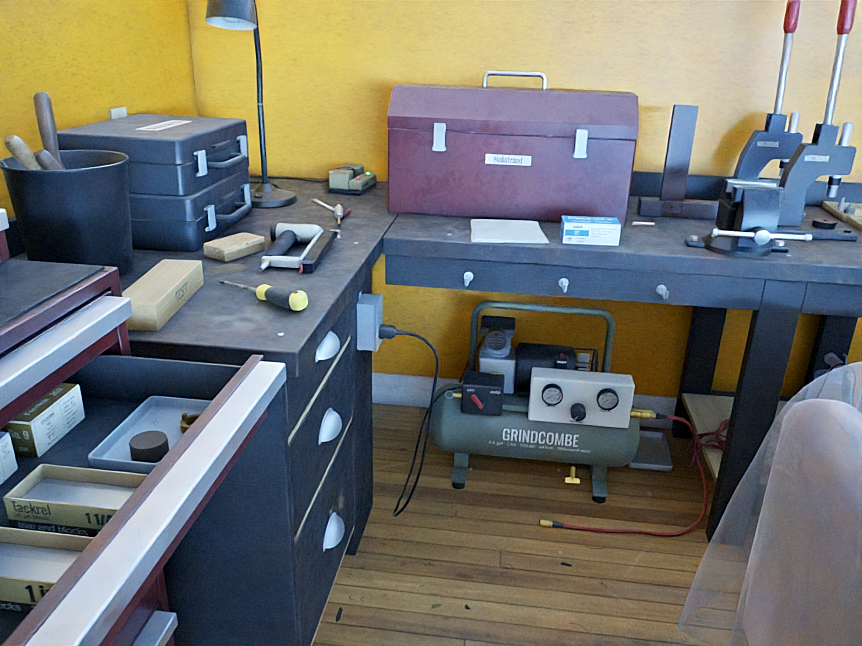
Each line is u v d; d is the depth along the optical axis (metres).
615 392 1.812
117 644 1.009
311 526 1.337
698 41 1.949
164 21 1.962
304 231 1.533
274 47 2.097
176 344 1.067
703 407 2.187
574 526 1.893
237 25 1.658
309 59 2.097
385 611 1.616
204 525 1.220
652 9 1.934
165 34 1.972
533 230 1.697
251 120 2.187
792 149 1.870
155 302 1.093
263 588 1.258
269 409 1.115
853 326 2.124
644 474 2.144
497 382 1.889
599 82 2.020
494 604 1.645
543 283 1.654
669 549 1.837
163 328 1.114
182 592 1.286
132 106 1.835
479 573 1.737
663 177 1.850
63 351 0.783
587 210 1.765
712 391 2.290
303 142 2.192
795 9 1.754
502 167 1.752
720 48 1.949
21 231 1.250
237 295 1.256
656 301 1.636
